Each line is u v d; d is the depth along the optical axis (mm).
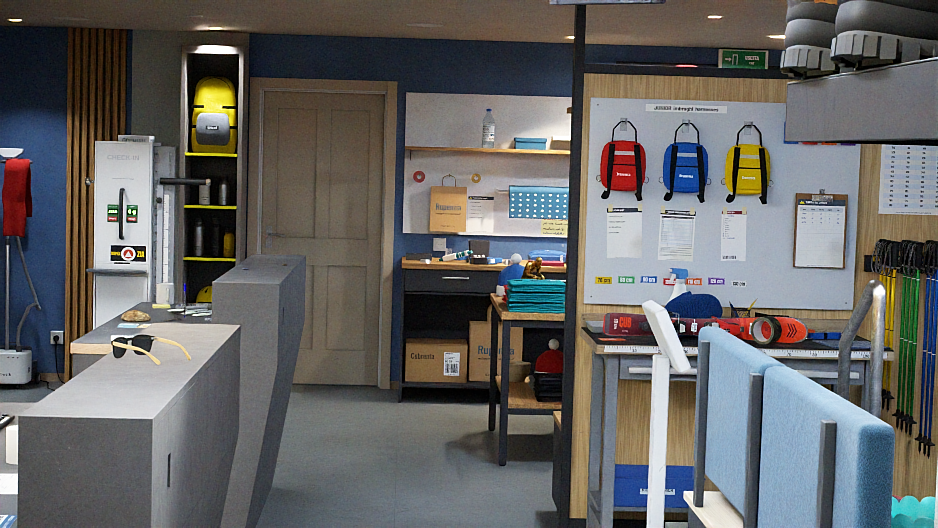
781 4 7632
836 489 2616
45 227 10703
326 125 10827
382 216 10857
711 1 7583
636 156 6620
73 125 10635
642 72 6676
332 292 10927
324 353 10943
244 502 6046
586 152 6705
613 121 6673
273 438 6841
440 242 10763
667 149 6637
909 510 3073
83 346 5975
